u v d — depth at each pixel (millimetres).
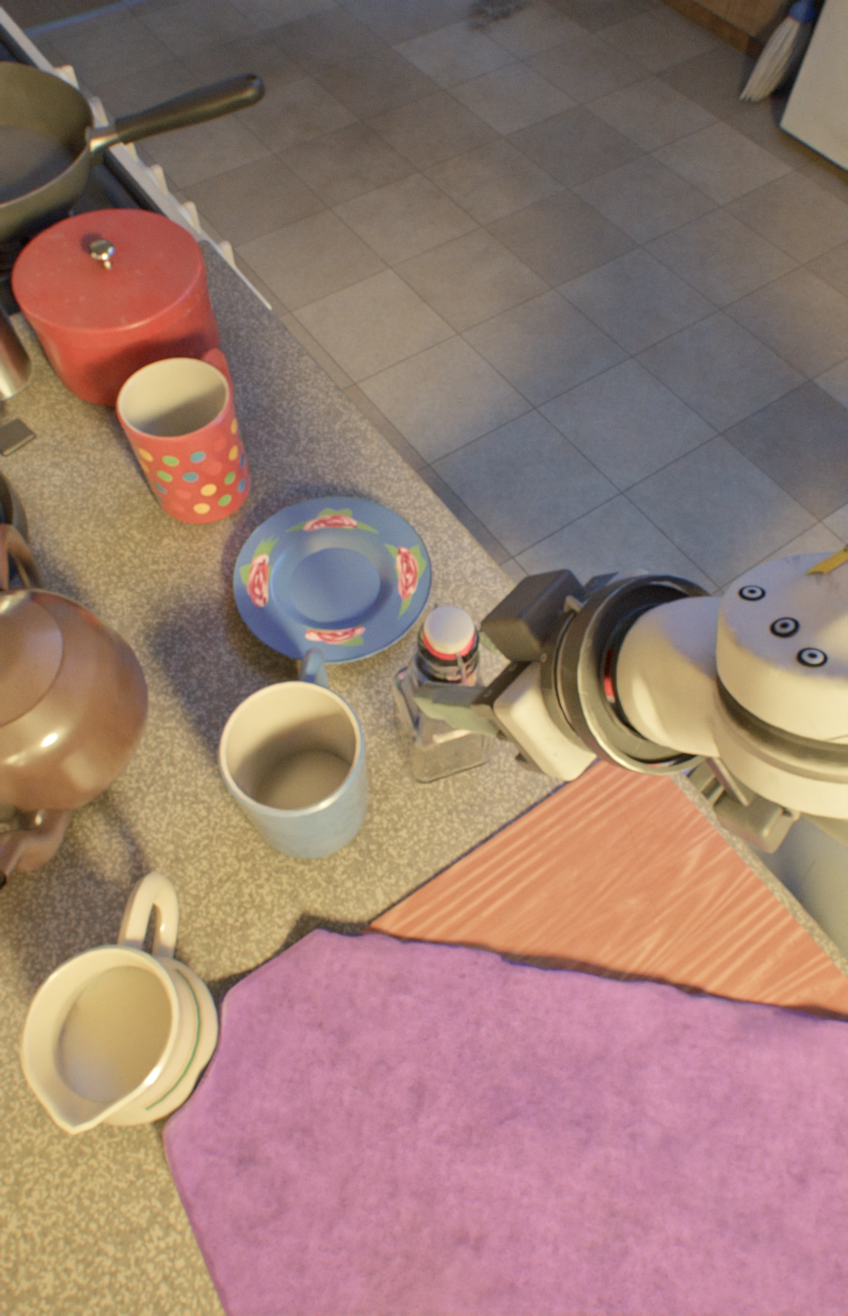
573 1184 429
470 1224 426
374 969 478
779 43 2441
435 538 643
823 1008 481
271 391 715
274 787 537
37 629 459
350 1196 433
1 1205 431
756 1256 419
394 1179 437
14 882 511
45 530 641
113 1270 419
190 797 539
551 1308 410
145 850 522
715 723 232
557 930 500
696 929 501
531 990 473
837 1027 465
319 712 498
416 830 531
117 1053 424
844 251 2252
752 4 2607
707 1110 451
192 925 500
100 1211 430
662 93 2614
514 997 473
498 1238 423
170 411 631
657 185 2383
